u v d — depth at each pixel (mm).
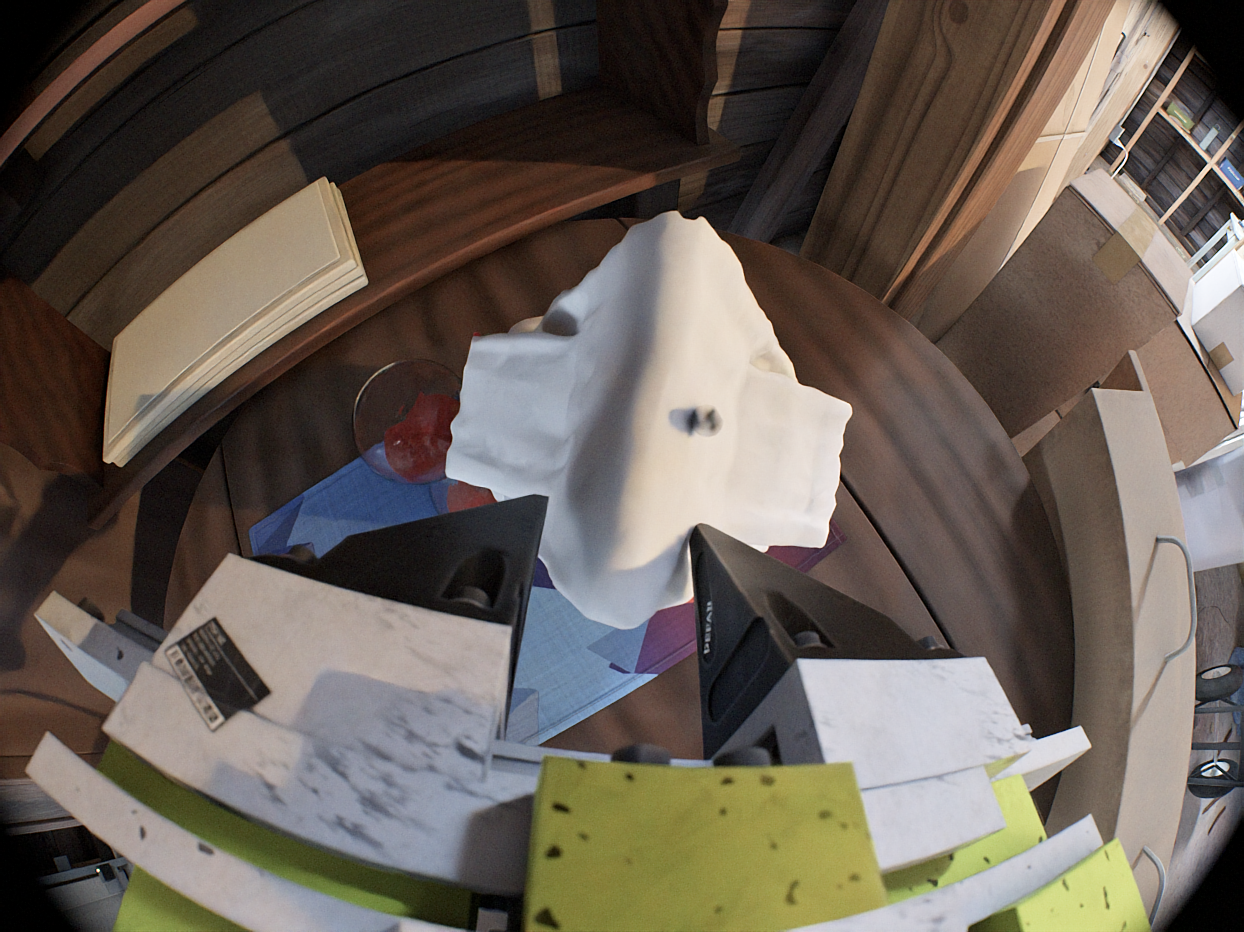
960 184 321
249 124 360
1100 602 247
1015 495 326
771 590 85
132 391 309
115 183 278
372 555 65
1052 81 198
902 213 392
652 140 448
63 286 302
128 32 83
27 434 207
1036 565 302
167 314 343
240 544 317
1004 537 312
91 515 298
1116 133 1056
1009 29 167
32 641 188
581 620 298
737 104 759
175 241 406
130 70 191
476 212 406
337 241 355
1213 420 414
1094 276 378
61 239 260
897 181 372
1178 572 190
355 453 344
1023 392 588
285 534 319
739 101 753
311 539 318
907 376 367
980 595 296
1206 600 860
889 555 310
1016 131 255
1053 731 247
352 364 375
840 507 323
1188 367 447
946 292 954
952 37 214
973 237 795
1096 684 229
